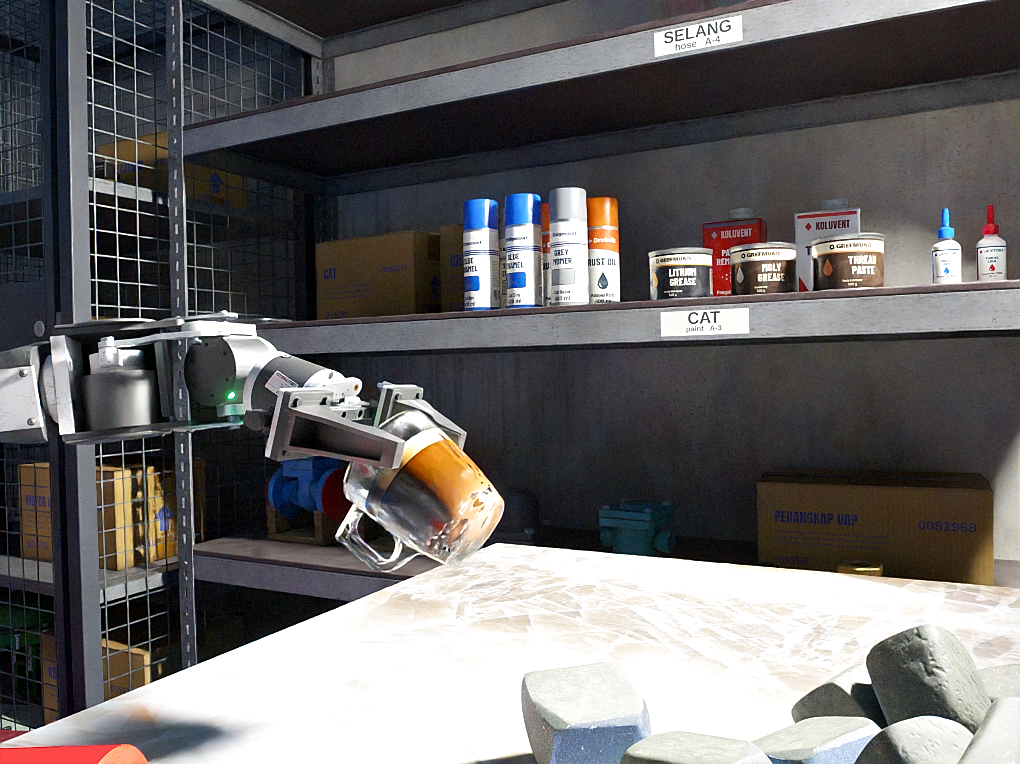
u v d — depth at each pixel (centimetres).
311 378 59.2
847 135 158.2
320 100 153.1
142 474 184.1
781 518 139.8
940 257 112.3
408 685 61.8
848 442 159.3
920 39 128.9
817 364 161.7
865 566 122.8
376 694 60.1
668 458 175.9
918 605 78.6
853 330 111.6
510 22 191.1
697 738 41.6
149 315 249.2
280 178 200.4
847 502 135.3
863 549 134.4
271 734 53.7
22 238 215.0
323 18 200.7
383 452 52.8
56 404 59.9
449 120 167.4
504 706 57.5
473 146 187.5
